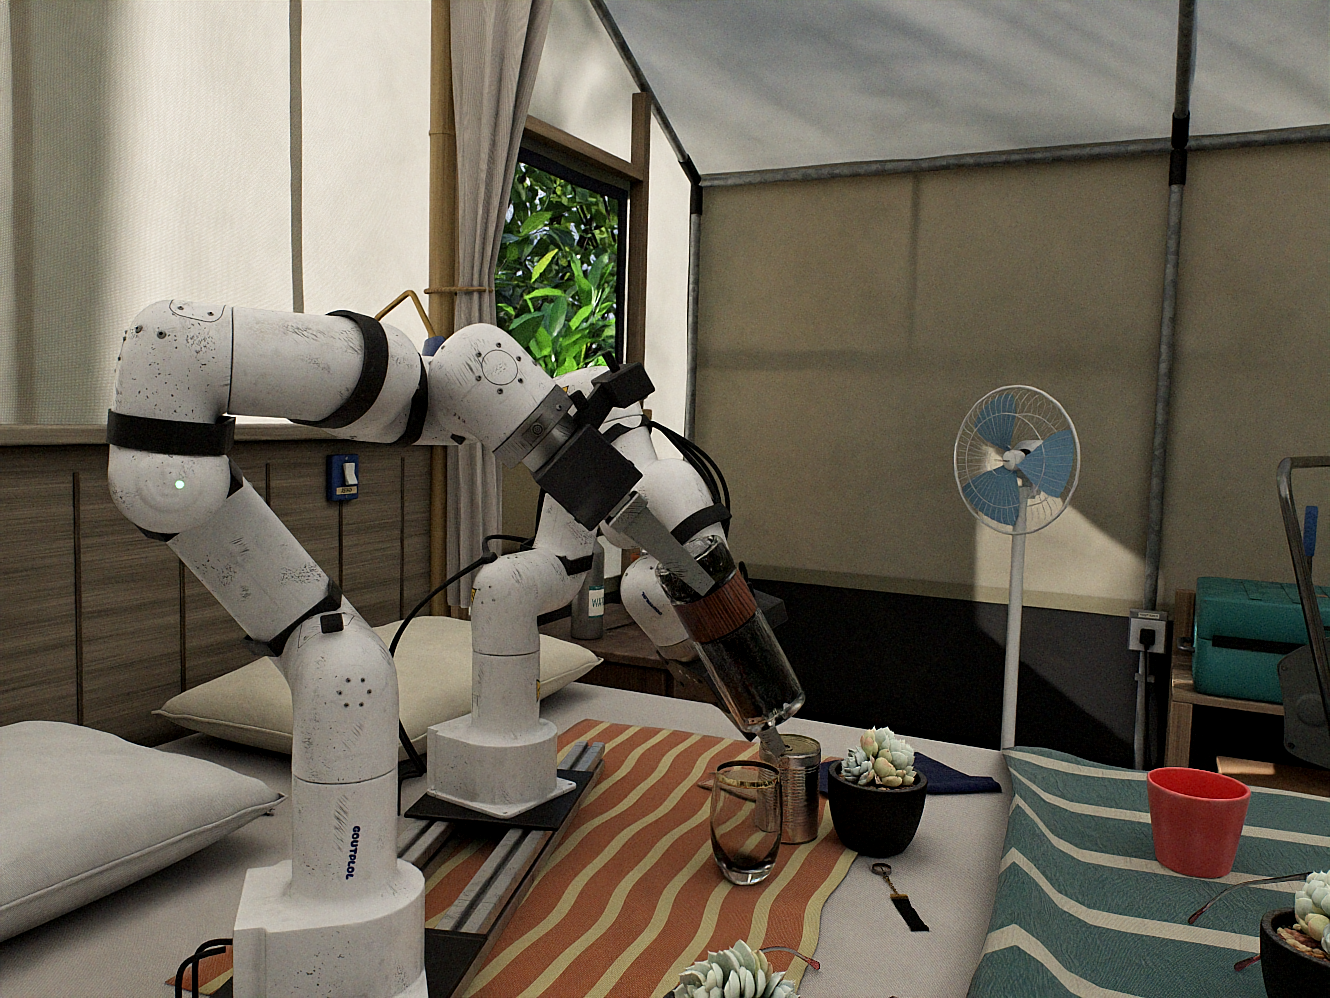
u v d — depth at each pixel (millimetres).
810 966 961
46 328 1474
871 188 3113
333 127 1948
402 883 832
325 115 1928
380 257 2081
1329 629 2187
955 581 3069
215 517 839
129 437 704
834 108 2931
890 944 1005
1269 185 2666
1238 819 1146
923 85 2781
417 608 1202
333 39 1929
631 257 2974
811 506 3255
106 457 1455
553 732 1231
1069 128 2814
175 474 711
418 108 2156
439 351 817
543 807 1196
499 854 1082
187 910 1032
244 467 1673
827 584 3239
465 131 2012
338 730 776
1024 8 2479
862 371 3152
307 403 758
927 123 2911
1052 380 2925
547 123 2487
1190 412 2773
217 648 1646
